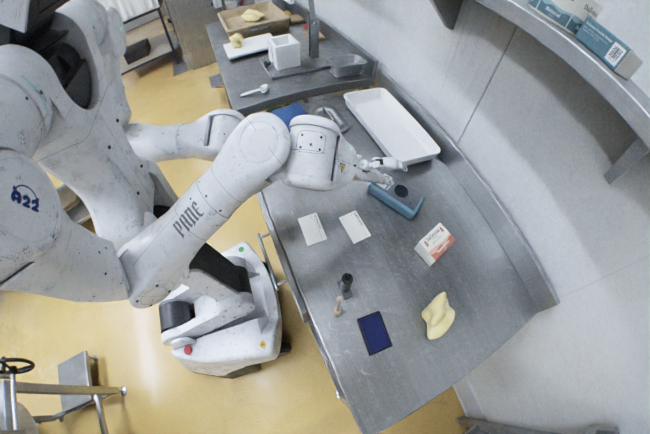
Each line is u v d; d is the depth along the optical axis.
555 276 0.566
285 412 1.247
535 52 0.368
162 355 1.294
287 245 0.626
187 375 1.270
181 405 1.207
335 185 0.375
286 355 1.355
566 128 0.392
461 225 0.682
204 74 2.375
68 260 0.181
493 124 0.582
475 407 1.168
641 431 0.344
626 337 0.382
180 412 1.192
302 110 0.746
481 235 0.676
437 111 0.763
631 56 0.153
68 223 0.182
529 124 0.478
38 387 0.613
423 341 0.560
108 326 1.316
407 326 0.571
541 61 0.367
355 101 0.851
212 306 1.019
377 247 0.638
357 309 0.579
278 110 0.743
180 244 0.332
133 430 1.116
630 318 0.366
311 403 1.272
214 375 1.211
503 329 0.578
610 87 0.175
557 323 0.596
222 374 1.134
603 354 0.454
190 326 0.901
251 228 1.618
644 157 0.255
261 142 0.291
